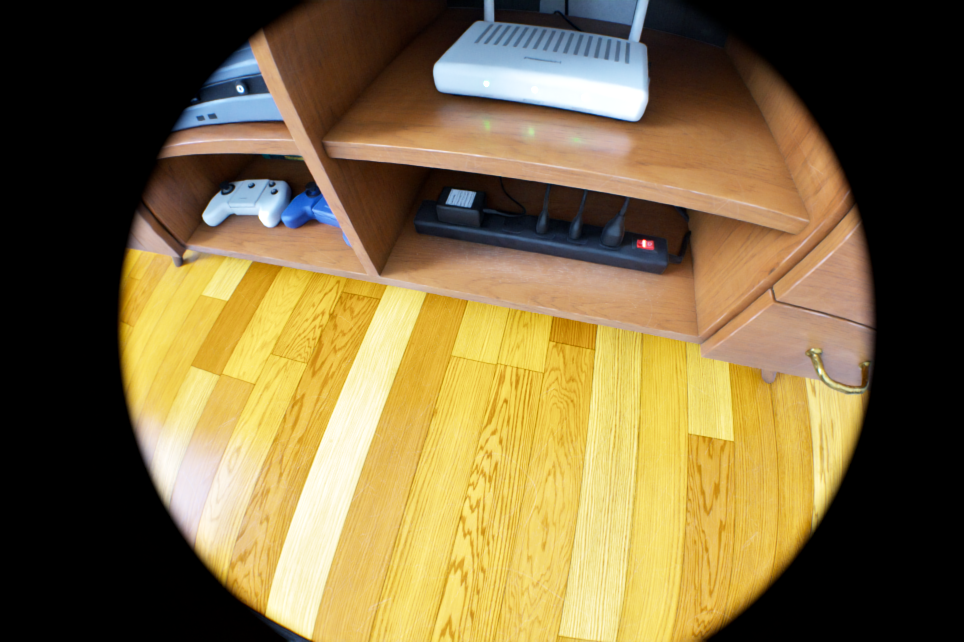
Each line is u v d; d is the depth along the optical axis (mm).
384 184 412
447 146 270
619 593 411
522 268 458
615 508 464
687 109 305
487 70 274
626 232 449
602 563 430
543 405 537
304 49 226
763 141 286
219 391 545
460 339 592
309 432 515
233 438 507
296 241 485
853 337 295
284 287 647
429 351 581
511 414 530
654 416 527
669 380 555
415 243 479
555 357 575
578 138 276
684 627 382
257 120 291
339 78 279
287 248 479
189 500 454
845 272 229
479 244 478
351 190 345
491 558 436
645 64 285
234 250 480
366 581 419
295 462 493
